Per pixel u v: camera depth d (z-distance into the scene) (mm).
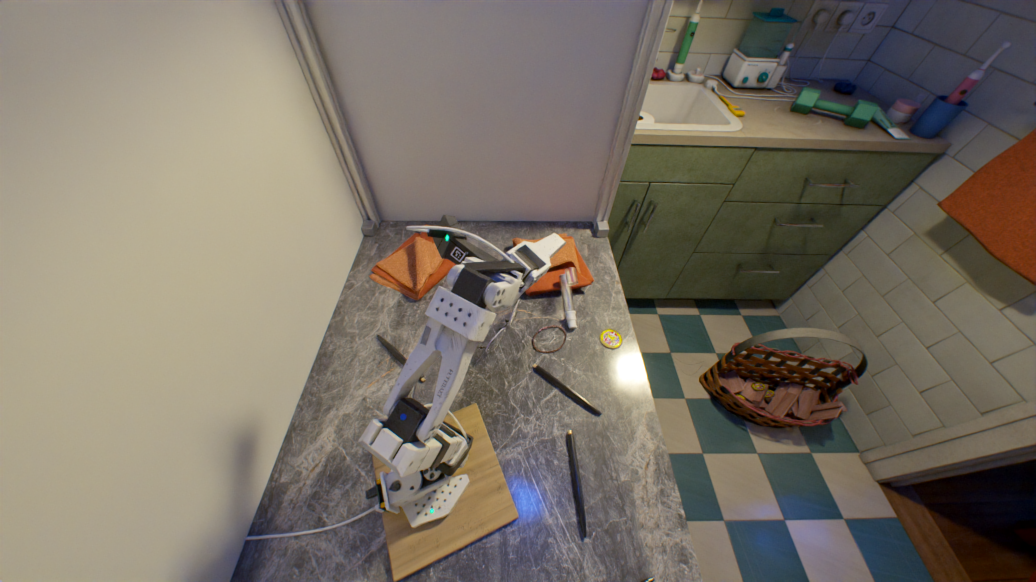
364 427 537
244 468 441
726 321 1560
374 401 565
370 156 724
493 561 433
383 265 745
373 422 290
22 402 230
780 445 1214
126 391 300
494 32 554
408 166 744
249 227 452
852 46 1155
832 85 1196
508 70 599
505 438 531
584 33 557
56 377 250
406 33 553
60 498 250
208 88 385
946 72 964
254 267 462
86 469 268
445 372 294
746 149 958
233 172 424
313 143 604
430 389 580
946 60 963
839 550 1016
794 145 944
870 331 1177
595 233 845
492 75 605
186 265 360
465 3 524
